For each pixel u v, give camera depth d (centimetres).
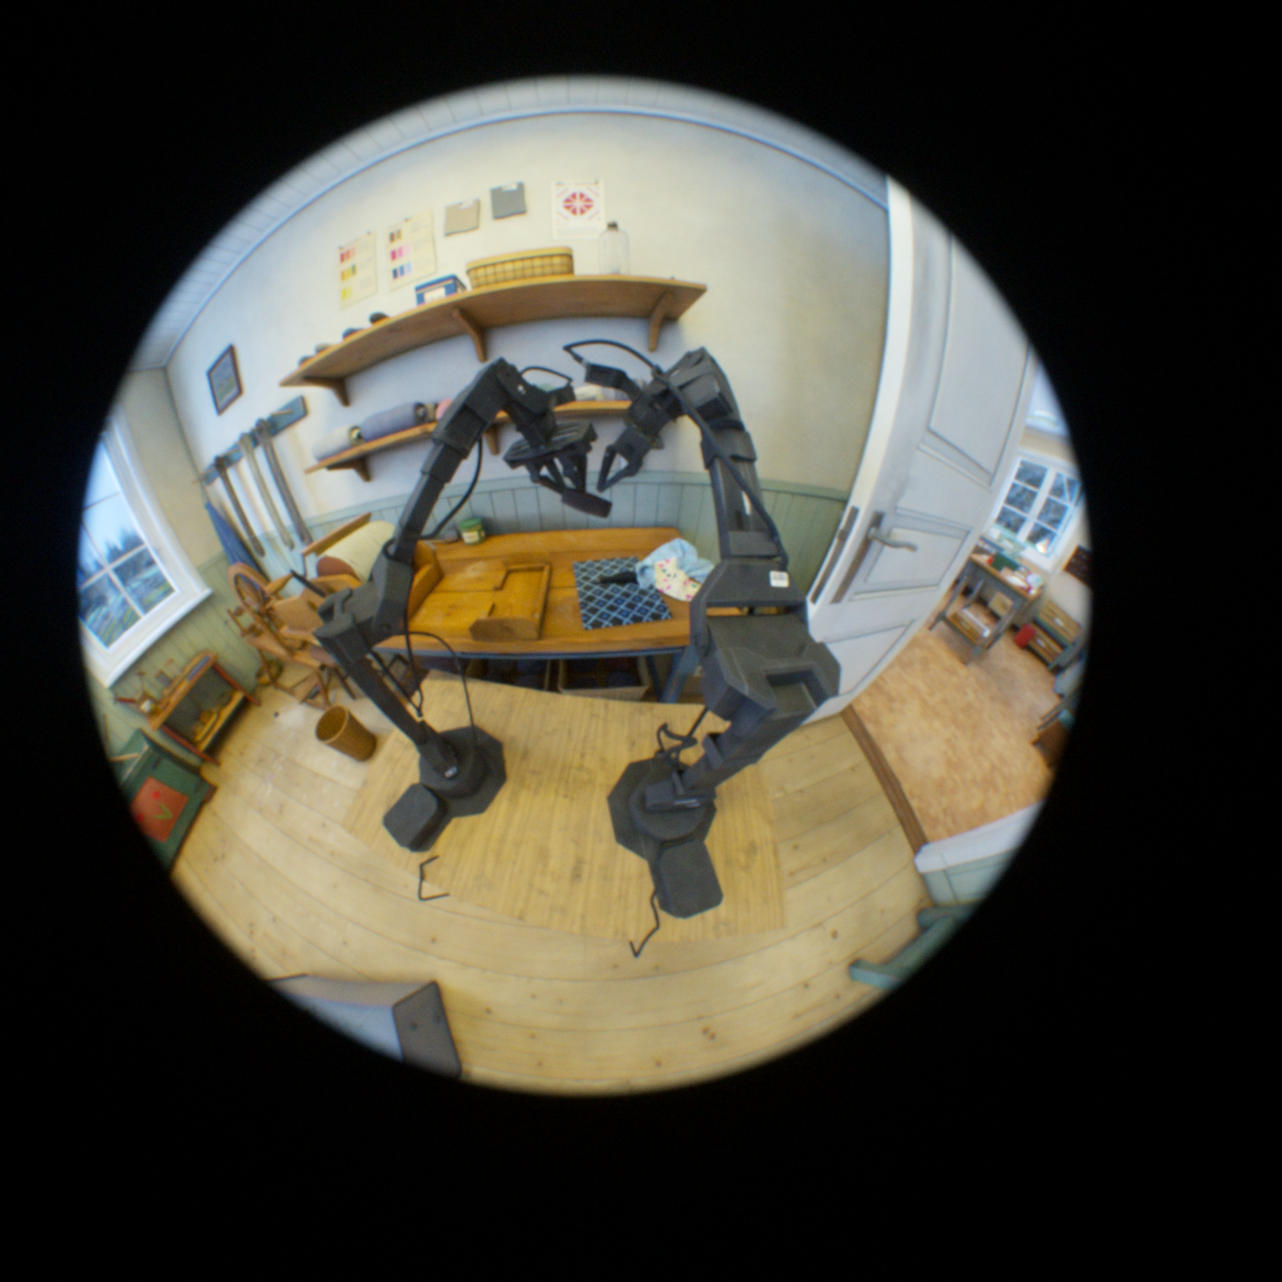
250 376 42.1
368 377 58.9
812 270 34.2
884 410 20.8
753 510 18.0
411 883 46.5
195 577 62.3
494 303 41.6
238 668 89.6
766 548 17.1
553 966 30.7
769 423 72.1
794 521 95.3
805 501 89.5
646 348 61.0
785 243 30.7
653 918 21.1
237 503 69.2
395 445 72.4
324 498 83.8
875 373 50.7
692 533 100.6
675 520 97.3
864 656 58.6
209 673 66.7
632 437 23.6
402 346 51.4
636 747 47.7
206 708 59.0
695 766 21.4
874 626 48.5
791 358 56.5
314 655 82.3
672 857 26.4
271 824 42.9
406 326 40.9
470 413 21.9
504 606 58.6
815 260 31.4
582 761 45.8
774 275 39.4
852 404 61.2
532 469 34.7
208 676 65.5
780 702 12.6
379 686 24.1
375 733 95.0
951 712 61.2
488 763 44.3
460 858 28.8
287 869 32.0
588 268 45.4
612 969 29.7
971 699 58.7
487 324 52.7
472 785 38.0
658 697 98.6
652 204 30.1
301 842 43.6
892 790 50.2
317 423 64.2
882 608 44.2
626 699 94.6
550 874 28.0
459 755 39.3
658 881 25.7
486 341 58.4
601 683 103.9
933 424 18.2
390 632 21.3
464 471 84.3
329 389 53.3
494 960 30.5
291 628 52.1
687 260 41.7
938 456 20.8
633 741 48.9
